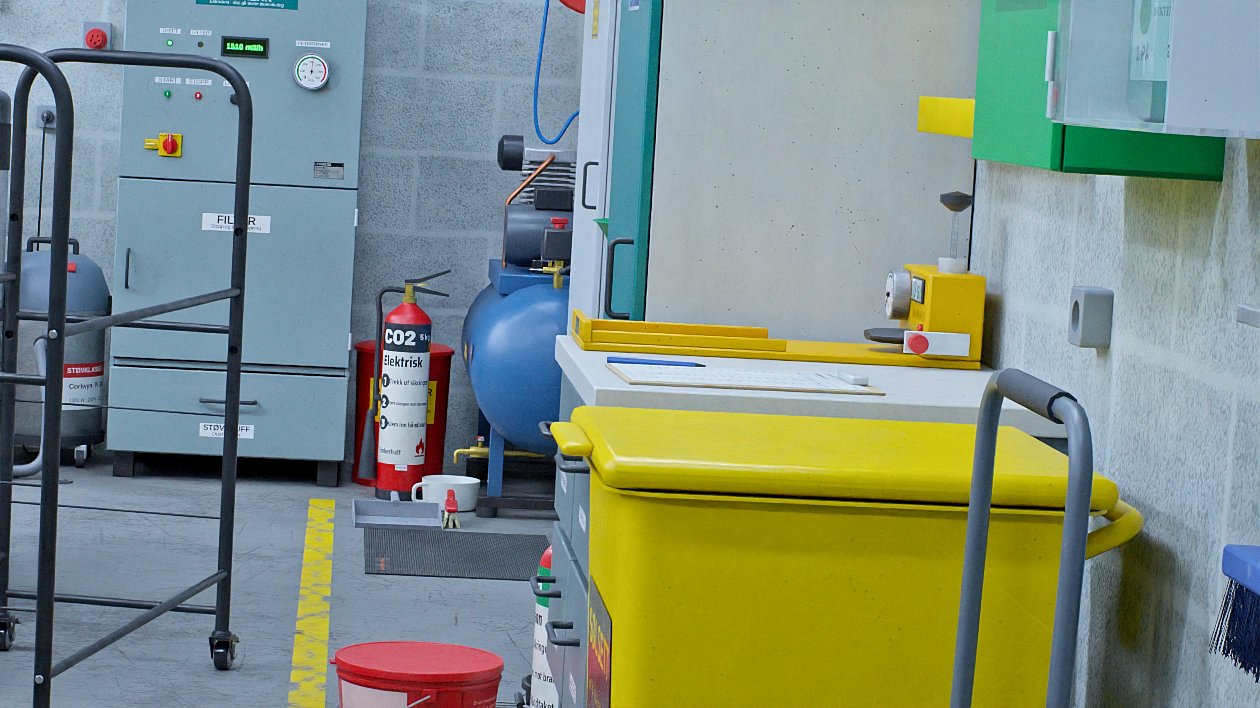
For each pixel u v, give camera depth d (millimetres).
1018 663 3239
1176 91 2722
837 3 4444
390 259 9835
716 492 3180
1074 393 3820
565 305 8682
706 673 3212
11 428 6414
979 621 3091
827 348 4318
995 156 3471
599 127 7736
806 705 3225
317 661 6571
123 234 9122
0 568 6437
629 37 4729
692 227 4457
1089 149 3197
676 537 3190
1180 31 2717
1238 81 2726
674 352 4204
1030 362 4073
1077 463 2670
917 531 3211
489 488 8834
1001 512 3197
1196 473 3258
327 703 6148
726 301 4471
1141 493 3477
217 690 6210
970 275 4234
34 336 9279
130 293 9141
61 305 5144
